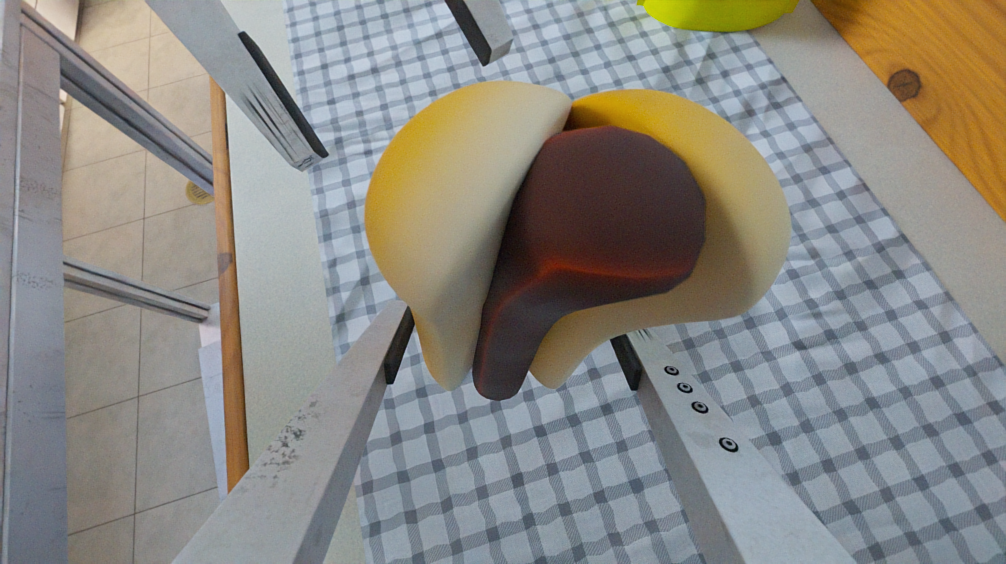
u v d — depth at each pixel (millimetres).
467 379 251
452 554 218
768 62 329
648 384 99
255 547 60
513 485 229
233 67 91
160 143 577
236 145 330
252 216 304
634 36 347
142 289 869
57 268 333
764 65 328
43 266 322
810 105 312
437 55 352
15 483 250
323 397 89
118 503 1024
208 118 1472
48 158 367
